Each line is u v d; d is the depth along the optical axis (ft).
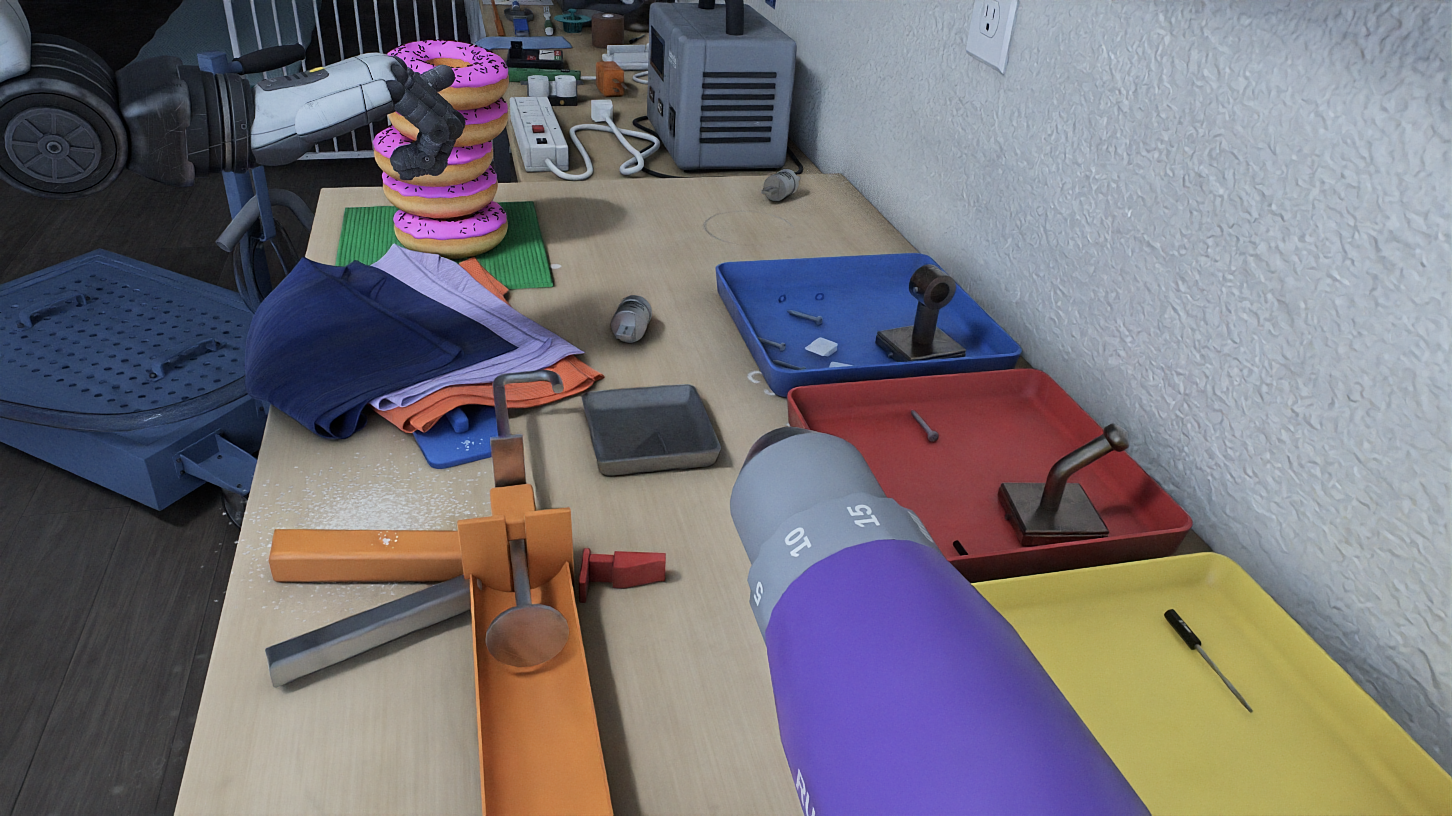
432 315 2.674
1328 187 1.776
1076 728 0.644
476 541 1.783
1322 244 1.799
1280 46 1.854
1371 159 1.688
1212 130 2.037
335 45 15.965
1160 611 1.942
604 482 2.205
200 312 7.115
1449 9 1.536
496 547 1.800
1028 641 1.853
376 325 2.561
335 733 1.605
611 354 2.684
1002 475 2.297
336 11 10.383
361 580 1.886
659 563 1.919
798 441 0.933
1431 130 1.580
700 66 3.870
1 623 5.331
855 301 3.019
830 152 4.136
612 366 2.631
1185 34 2.090
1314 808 1.579
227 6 10.076
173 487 5.846
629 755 1.601
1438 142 1.570
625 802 1.528
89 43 15.222
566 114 4.700
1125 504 2.226
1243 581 1.926
